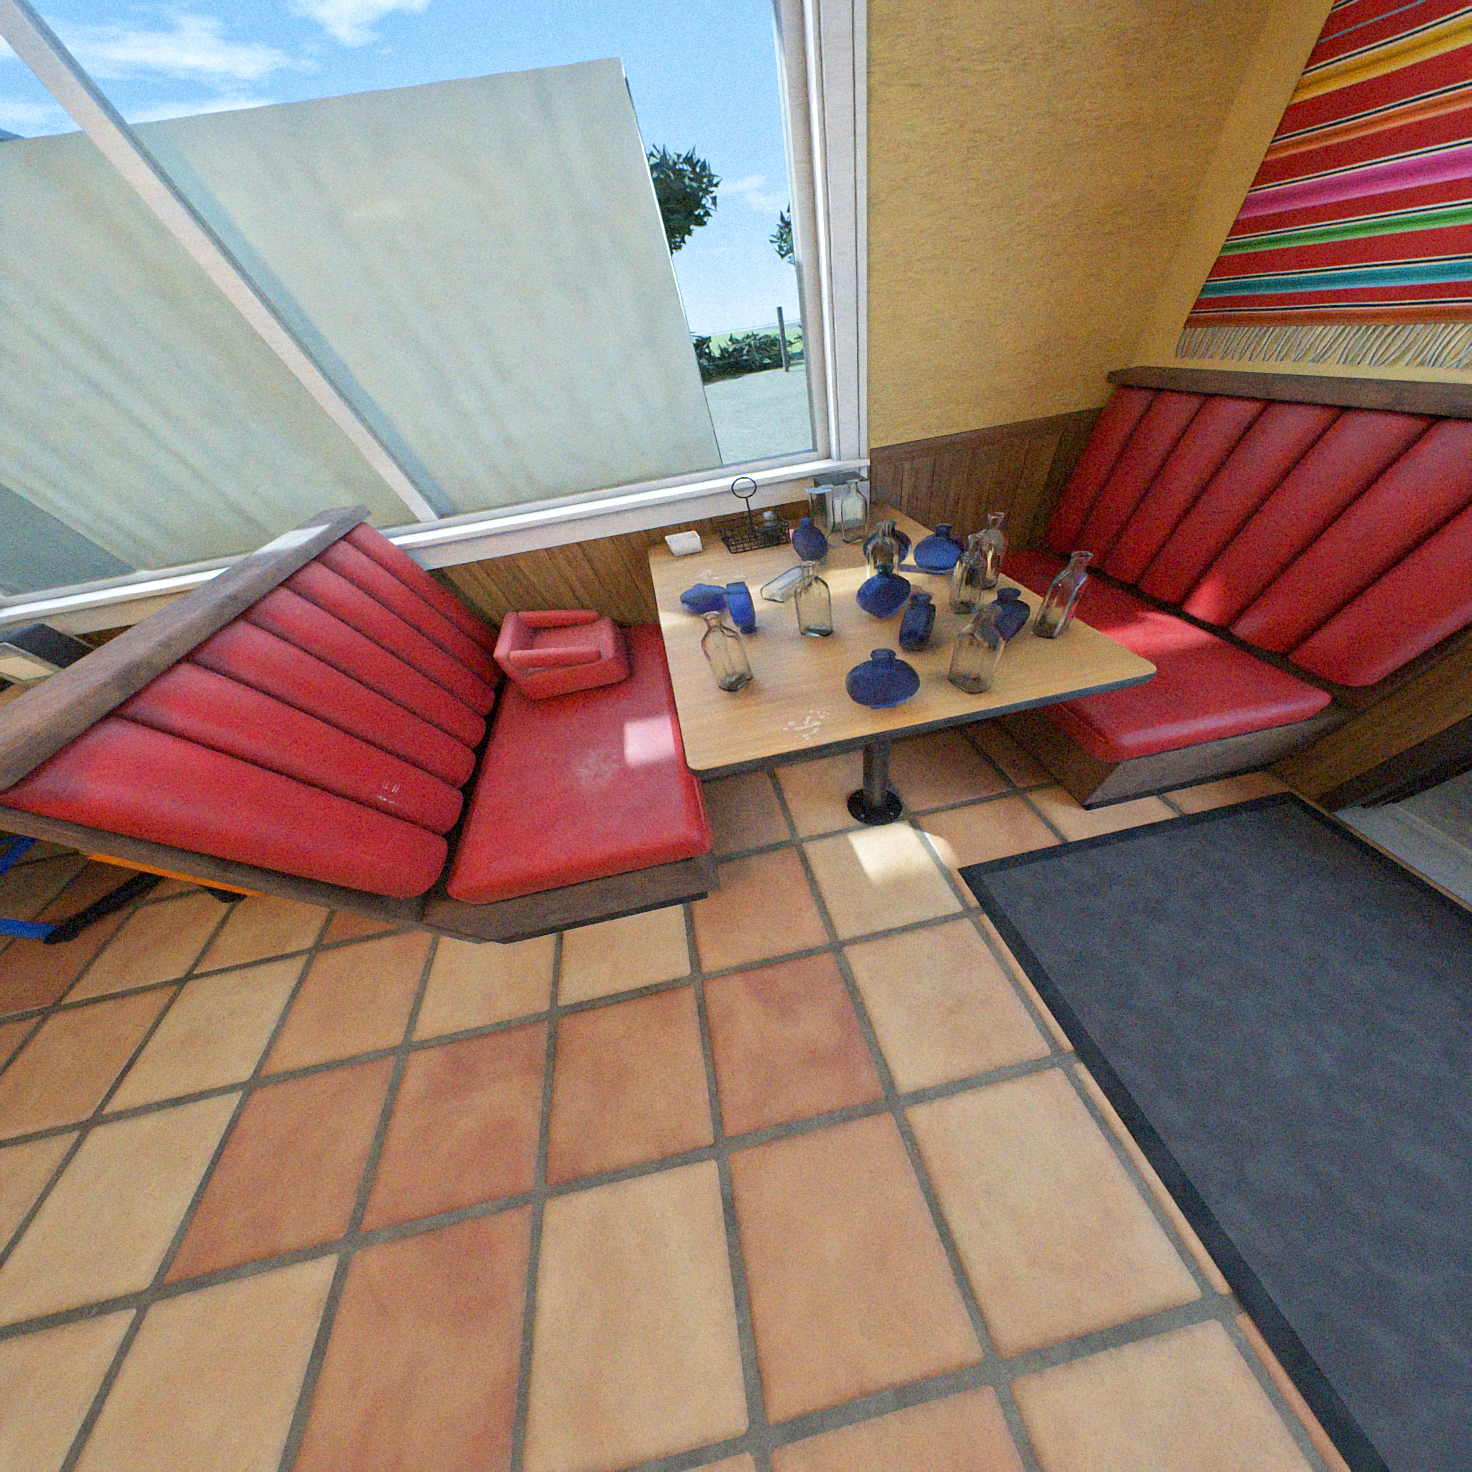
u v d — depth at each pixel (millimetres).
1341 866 1071
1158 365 1202
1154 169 965
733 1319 698
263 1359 723
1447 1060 809
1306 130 828
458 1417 662
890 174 896
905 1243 732
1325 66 785
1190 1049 861
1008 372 1220
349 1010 1106
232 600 725
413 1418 666
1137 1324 653
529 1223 801
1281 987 915
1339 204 821
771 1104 880
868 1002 987
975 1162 789
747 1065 931
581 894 982
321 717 800
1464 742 912
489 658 1337
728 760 679
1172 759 1045
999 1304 678
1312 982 915
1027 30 794
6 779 448
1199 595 1150
